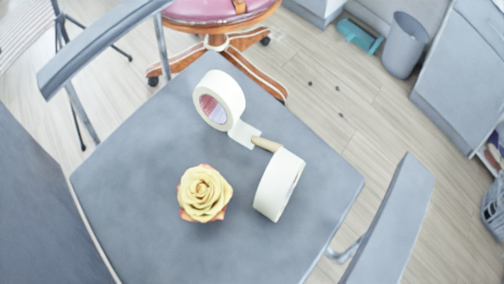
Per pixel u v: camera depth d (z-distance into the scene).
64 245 0.245
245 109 0.576
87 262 0.282
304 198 0.483
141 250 0.412
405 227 0.267
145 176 0.482
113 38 0.438
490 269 0.826
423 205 0.281
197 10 0.749
